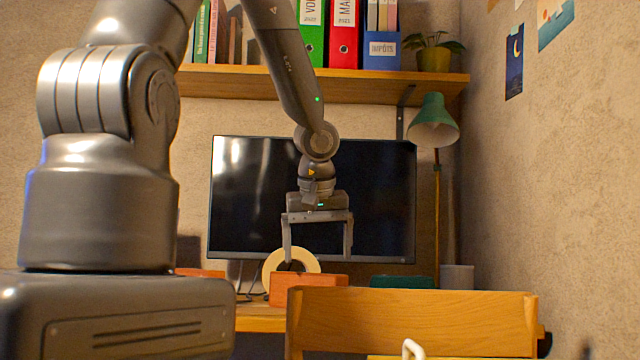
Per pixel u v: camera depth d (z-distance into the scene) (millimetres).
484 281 1386
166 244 564
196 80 1480
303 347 797
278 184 1457
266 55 935
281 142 1470
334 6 1452
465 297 791
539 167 1079
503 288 1253
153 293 488
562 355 959
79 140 539
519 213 1173
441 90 1505
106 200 520
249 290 1464
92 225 514
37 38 1648
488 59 1411
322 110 967
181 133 1629
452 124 1321
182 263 1585
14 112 1619
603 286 835
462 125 1631
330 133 976
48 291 405
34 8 1658
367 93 1552
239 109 1644
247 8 909
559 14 1011
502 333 795
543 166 1061
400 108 1656
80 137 543
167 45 613
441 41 1692
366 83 1464
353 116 1654
